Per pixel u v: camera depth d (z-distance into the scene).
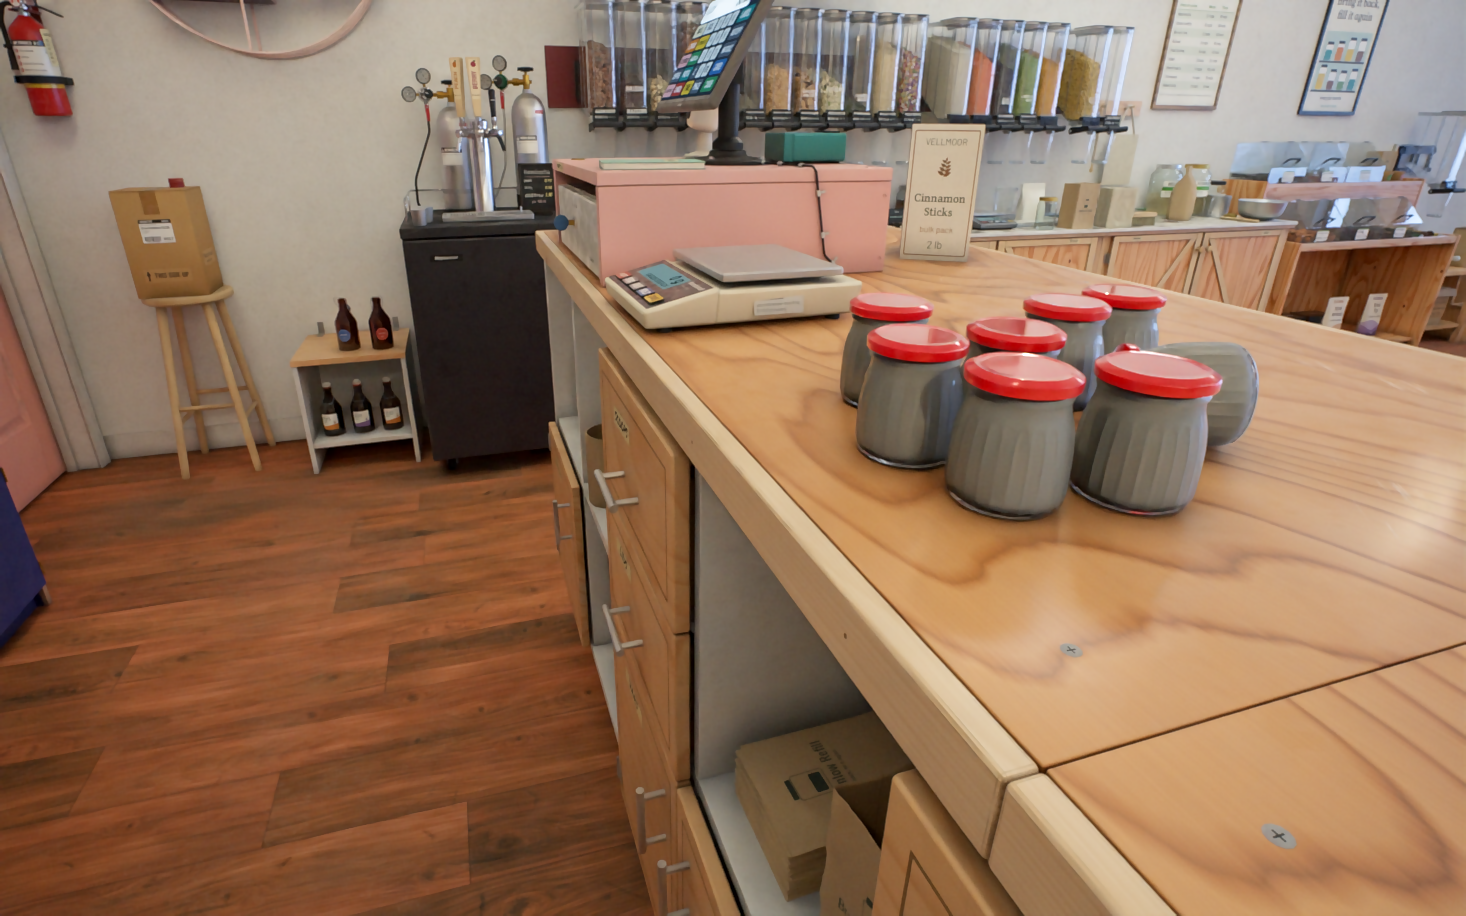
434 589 2.159
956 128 1.190
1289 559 0.391
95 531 2.460
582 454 1.430
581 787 1.510
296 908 1.267
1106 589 0.366
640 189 1.016
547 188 2.785
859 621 0.352
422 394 3.291
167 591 2.141
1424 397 0.631
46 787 1.498
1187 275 3.666
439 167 2.973
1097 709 0.290
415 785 1.511
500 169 3.044
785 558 0.433
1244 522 0.428
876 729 0.777
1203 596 0.360
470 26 2.823
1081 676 0.307
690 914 0.802
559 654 1.895
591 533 1.500
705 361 0.721
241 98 2.691
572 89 2.995
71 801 1.467
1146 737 0.278
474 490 2.749
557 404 1.768
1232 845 0.234
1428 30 4.229
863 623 0.348
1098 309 0.566
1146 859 0.229
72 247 2.704
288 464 2.958
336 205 2.913
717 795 0.773
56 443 2.835
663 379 0.672
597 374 1.379
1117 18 3.616
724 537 0.684
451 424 2.737
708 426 0.566
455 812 1.452
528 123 2.743
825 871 0.601
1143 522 0.428
